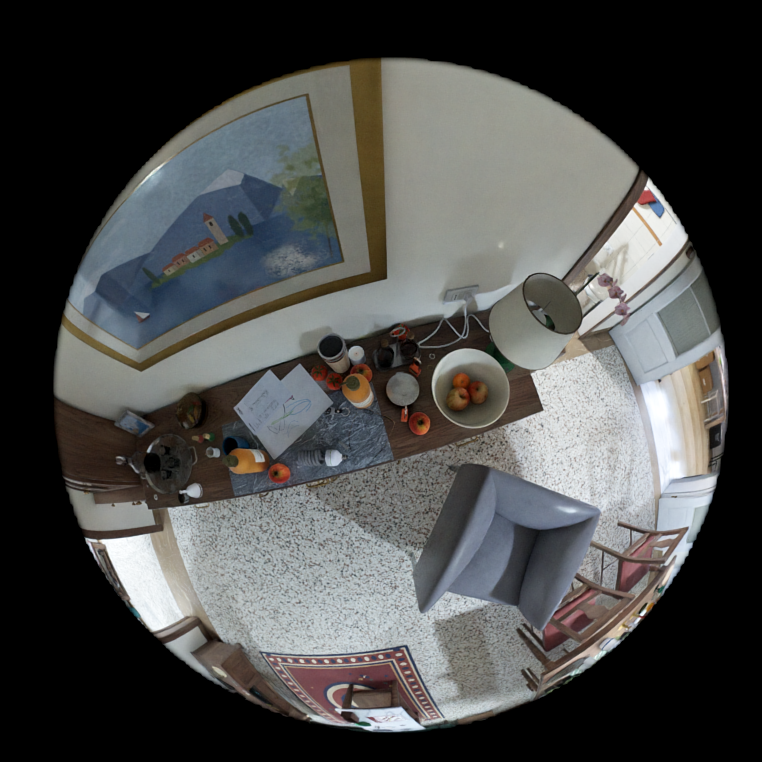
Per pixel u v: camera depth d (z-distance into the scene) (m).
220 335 0.644
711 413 1.529
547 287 0.622
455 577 0.884
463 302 0.892
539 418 1.728
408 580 1.478
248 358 0.826
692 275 0.676
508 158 0.330
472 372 0.892
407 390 0.835
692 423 1.662
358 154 0.282
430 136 0.282
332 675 1.226
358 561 1.514
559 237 0.593
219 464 0.845
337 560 1.515
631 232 1.268
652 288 1.088
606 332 1.905
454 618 1.390
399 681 1.214
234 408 0.889
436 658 1.289
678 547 0.913
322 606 1.422
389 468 1.664
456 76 0.139
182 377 0.763
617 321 1.707
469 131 0.271
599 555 1.440
